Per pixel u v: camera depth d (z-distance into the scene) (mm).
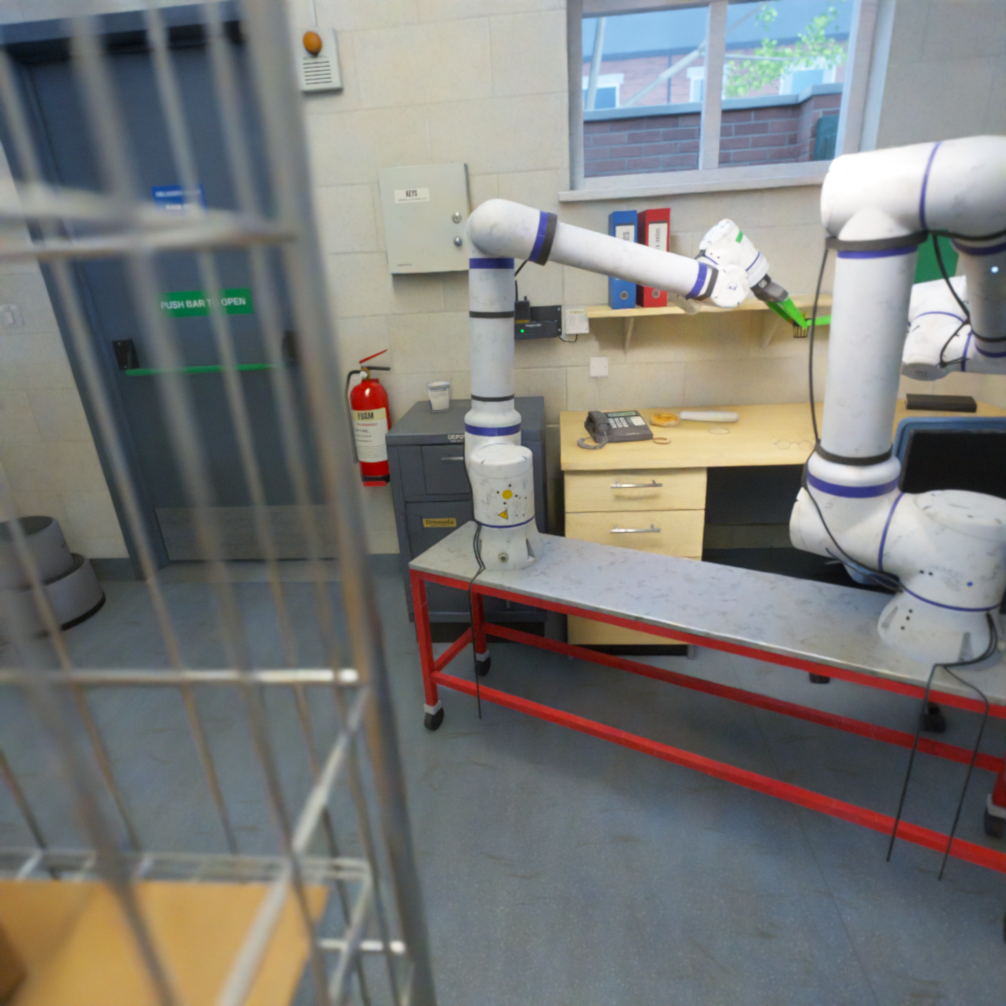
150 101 2273
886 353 1047
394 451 1981
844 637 1229
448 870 1414
